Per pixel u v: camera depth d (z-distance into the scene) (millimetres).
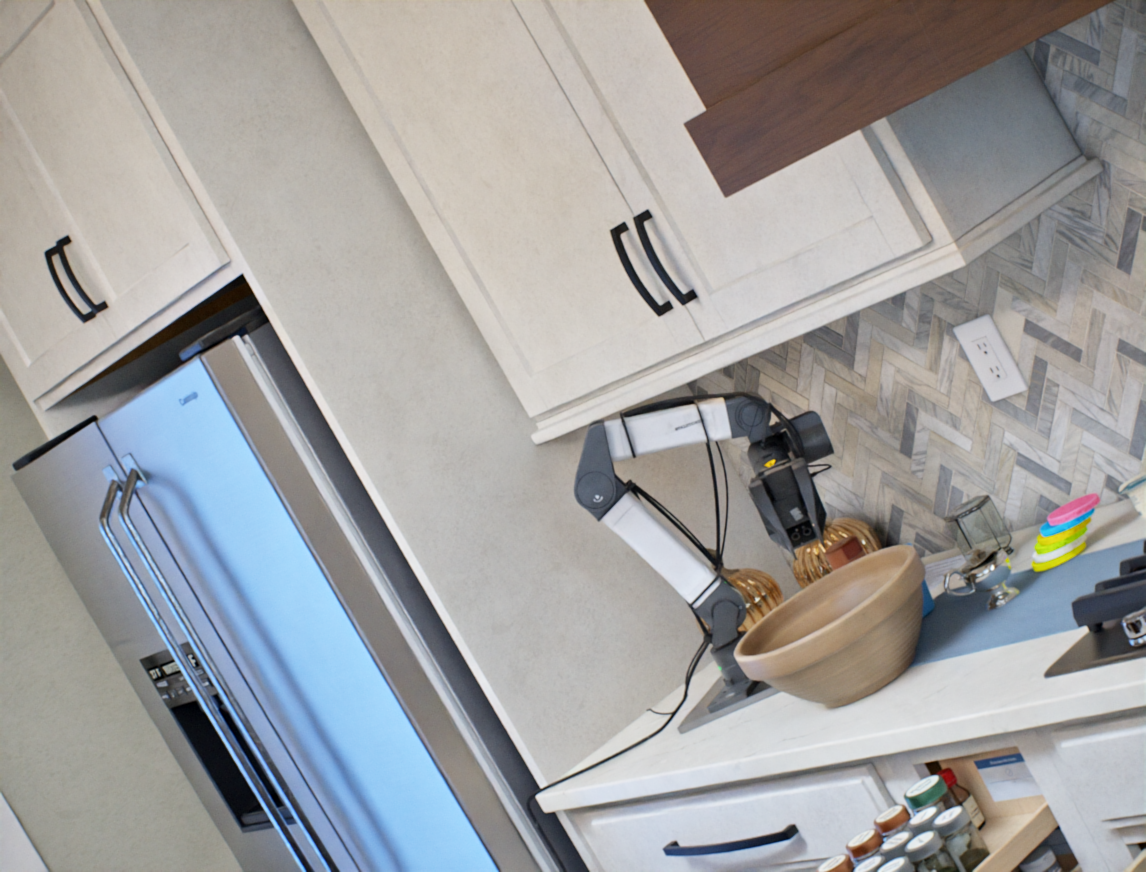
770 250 3161
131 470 3866
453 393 3697
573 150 3347
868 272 3062
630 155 3264
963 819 2762
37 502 4241
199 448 3668
